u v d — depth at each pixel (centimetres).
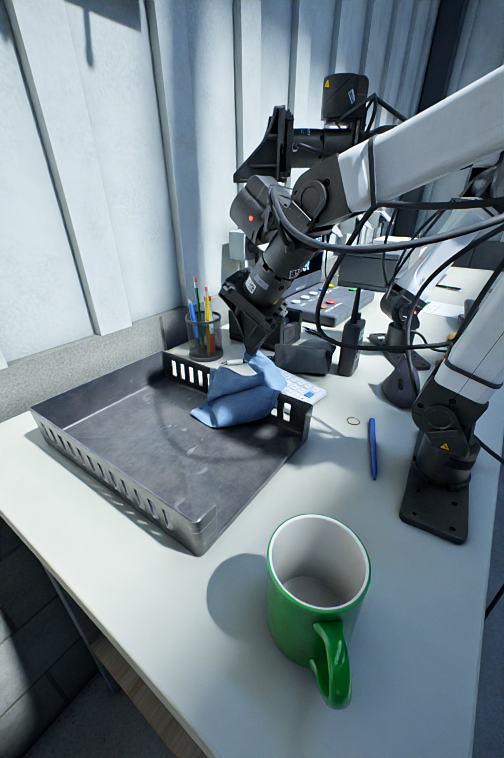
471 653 28.5
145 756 86.8
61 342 65.0
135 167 66.7
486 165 60.2
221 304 97.0
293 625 24.5
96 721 92.4
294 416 52.4
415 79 171.5
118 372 59.7
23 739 85.6
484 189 61.6
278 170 55.9
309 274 117.2
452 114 28.2
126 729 91.0
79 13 52.8
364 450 50.3
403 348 42.2
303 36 91.9
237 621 30.5
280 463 46.2
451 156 29.3
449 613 31.1
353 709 25.5
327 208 36.1
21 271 56.2
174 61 64.8
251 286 46.6
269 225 42.3
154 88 65.3
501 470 173.3
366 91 54.4
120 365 74.9
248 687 26.5
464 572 34.4
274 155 56.3
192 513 40.0
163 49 62.5
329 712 25.3
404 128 30.4
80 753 87.4
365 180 33.2
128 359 76.2
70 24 52.2
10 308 56.5
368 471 46.6
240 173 57.5
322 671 25.4
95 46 55.6
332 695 21.0
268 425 55.0
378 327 95.7
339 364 69.7
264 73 87.2
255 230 42.7
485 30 163.8
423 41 165.1
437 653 28.5
